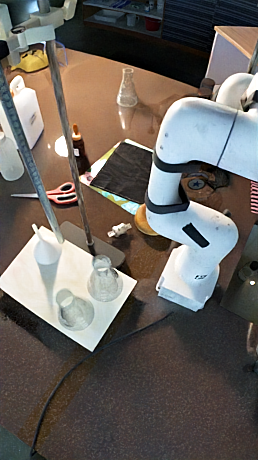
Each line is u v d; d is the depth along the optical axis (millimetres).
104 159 902
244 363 620
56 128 973
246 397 581
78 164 891
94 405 570
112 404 573
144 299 693
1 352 614
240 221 809
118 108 1035
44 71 1169
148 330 656
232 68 1689
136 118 1008
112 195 835
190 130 322
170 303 689
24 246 749
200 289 631
